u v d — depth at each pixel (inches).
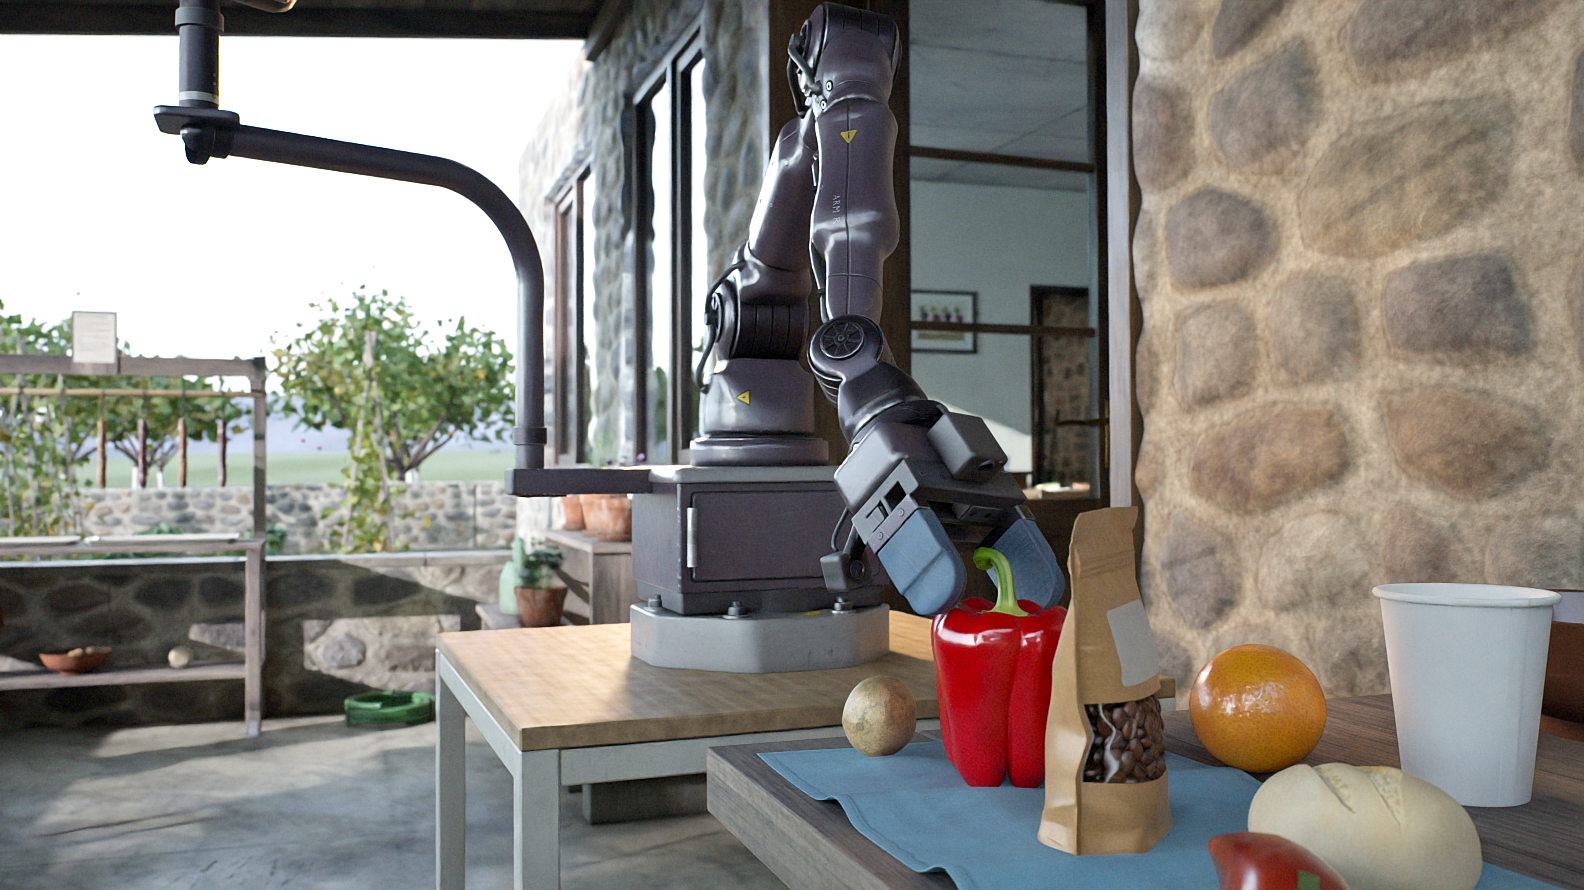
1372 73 52.45
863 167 34.61
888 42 38.16
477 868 118.23
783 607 45.51
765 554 45.10
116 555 402.38
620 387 195.46
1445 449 48.40
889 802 25.43
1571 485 44.03
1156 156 65.94
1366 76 52.77
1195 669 63.49
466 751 166.47
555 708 37.35
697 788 136.06
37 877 115.53
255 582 177.04
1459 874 19.56
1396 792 20.00
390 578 196.67
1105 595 23.46
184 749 167.77
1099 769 22.84
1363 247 52.69
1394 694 27.30
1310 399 55.92
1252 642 58.94
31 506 464.51
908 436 29.12
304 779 151.74
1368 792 20.28
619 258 198.73
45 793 145.20
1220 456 61.12
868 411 30.51
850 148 35.09
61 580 182.25
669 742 36.06
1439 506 49.33
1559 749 30.99
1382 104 52.17
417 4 200.01
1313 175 55.40
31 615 180.95
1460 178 47.82
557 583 195.83
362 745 170.11
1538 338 45.16
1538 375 45.21
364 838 127.76
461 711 53.48
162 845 125.37
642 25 181.47
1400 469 51.17
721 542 44.53
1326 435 54.51
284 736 175.78
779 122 126.06
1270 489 57.79
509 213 45.43
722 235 144.18
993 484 29.83
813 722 37.54
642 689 40.45
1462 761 25.94
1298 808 21.16
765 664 43.45
